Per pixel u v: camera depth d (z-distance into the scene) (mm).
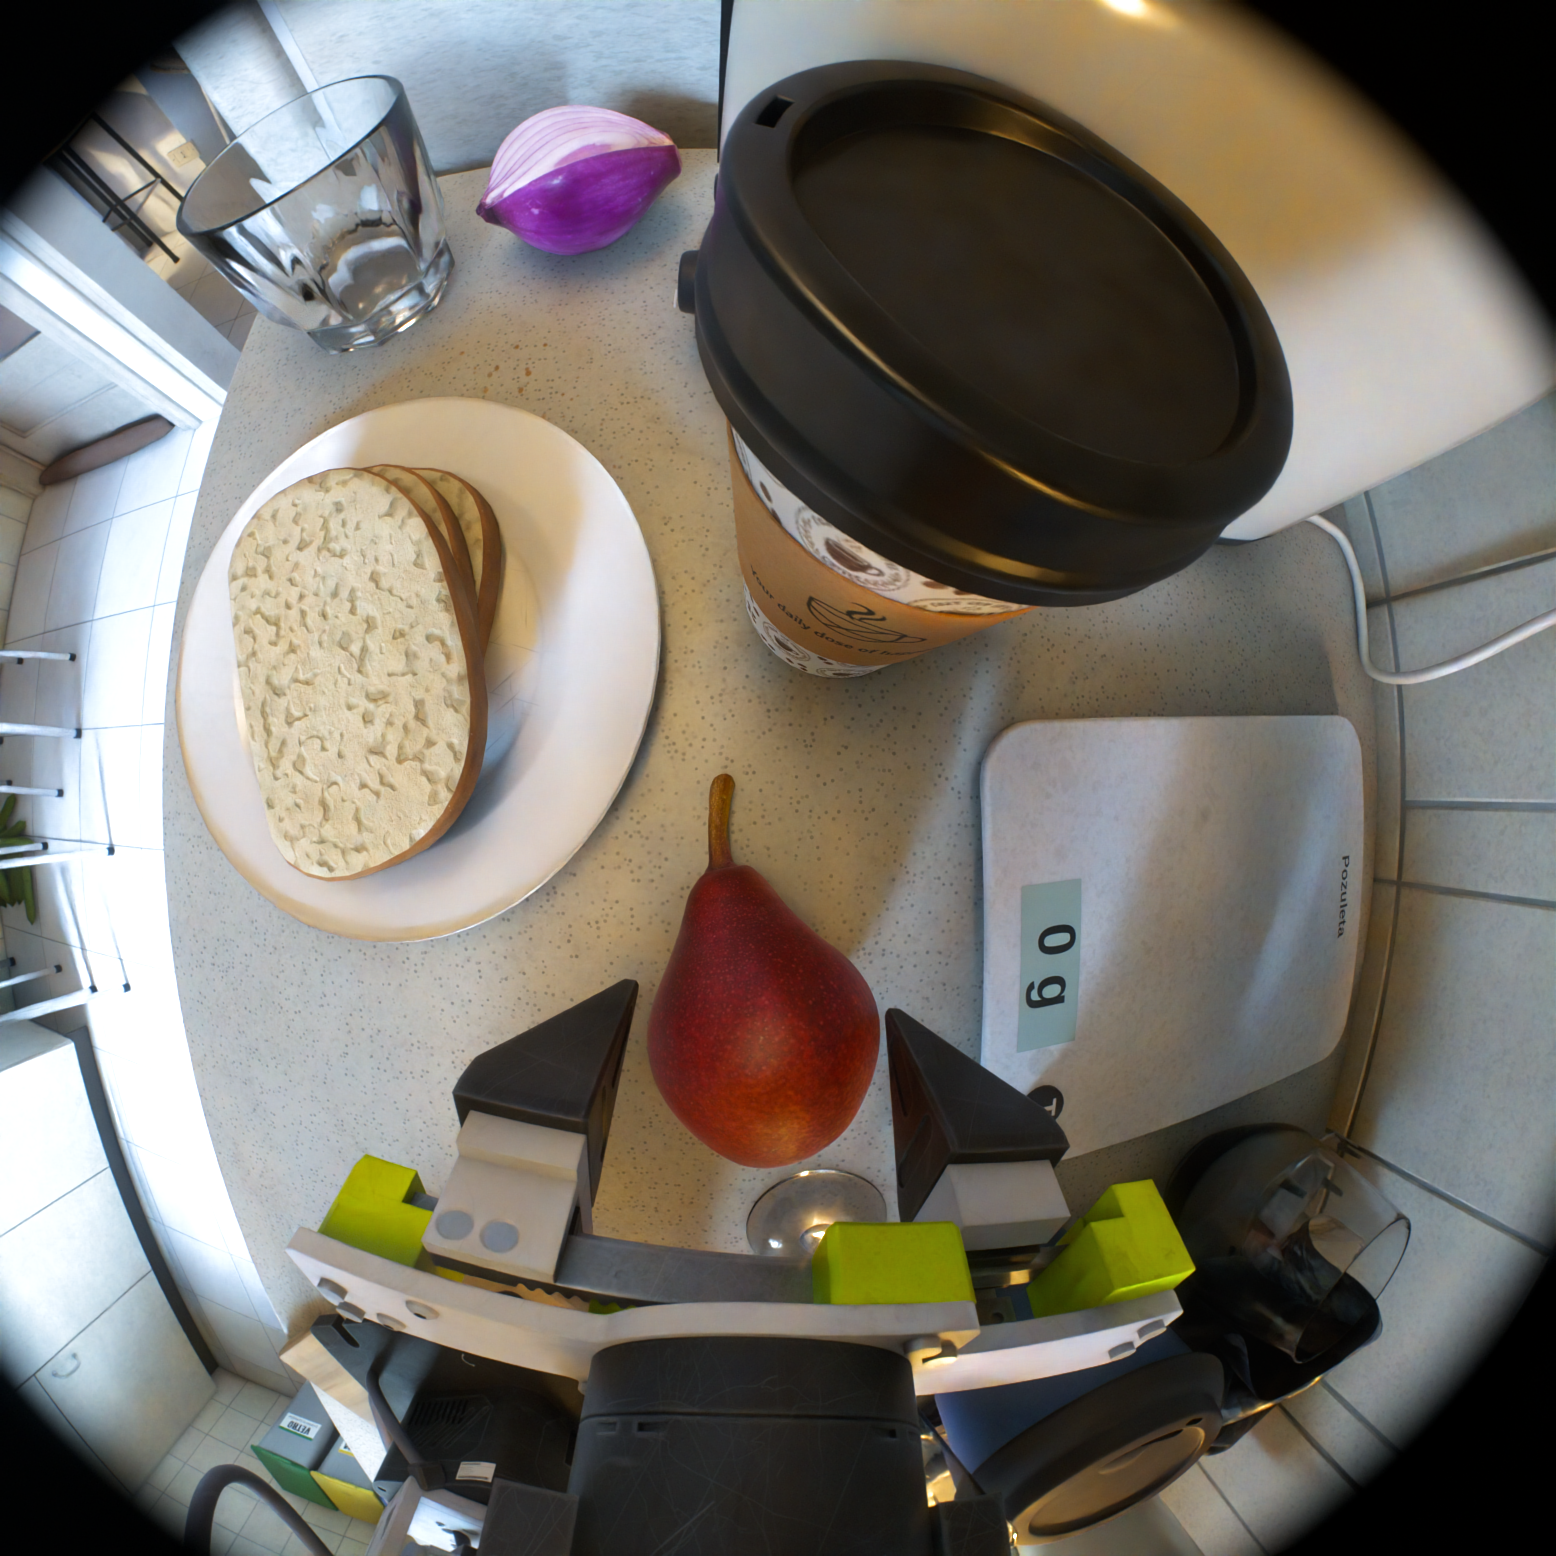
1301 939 192
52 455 949
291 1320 191
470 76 146
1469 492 132
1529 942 115
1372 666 201
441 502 163
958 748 203
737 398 63
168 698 190
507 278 196
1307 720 192
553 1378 175
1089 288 54
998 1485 89
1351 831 194
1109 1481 82
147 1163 1034
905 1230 80
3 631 994
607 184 149
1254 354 51
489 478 183
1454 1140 130
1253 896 191
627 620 182
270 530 146
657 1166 199
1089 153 50
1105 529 52
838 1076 137
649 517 199
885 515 63
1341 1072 217
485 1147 90
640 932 199
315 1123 193
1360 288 58
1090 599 70
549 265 196
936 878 203
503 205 154
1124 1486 83
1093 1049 188
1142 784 188
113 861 1037
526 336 196
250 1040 192
